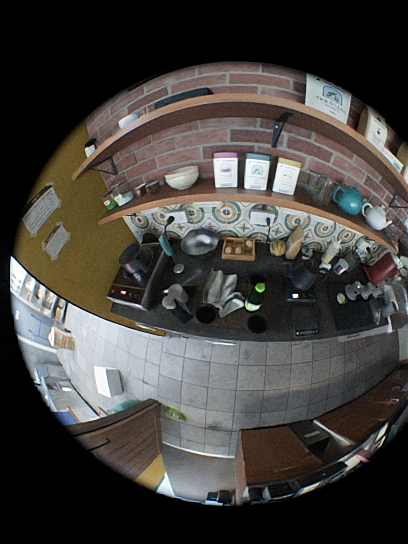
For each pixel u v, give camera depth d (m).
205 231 0.703
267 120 0.175
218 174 0.312
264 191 0.344
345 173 0.271
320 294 0.600
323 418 0.607
